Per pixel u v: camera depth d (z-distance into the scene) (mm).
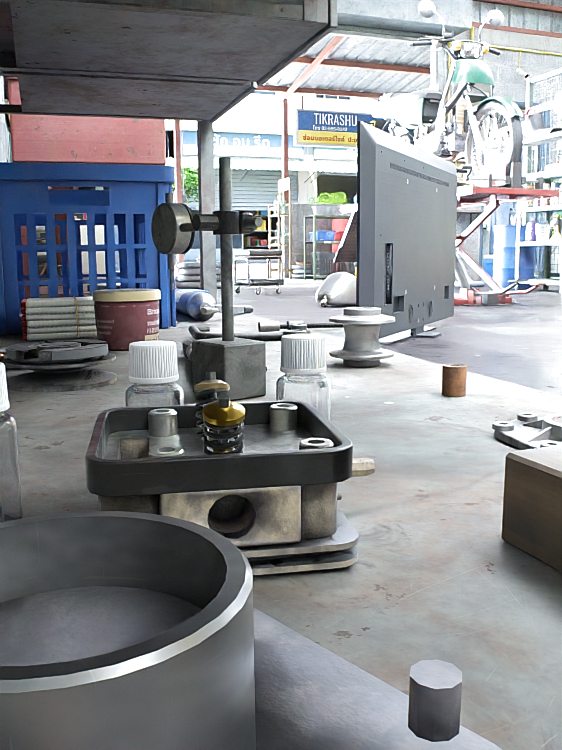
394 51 9254
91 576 135
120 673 83
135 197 1349
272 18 1127
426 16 4592
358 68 9759
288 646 147
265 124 19664
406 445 527
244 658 102
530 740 202
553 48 7910
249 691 106
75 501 411
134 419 396
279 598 292
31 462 490
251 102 19450
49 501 411
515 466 333
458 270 4908
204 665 92
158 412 389
